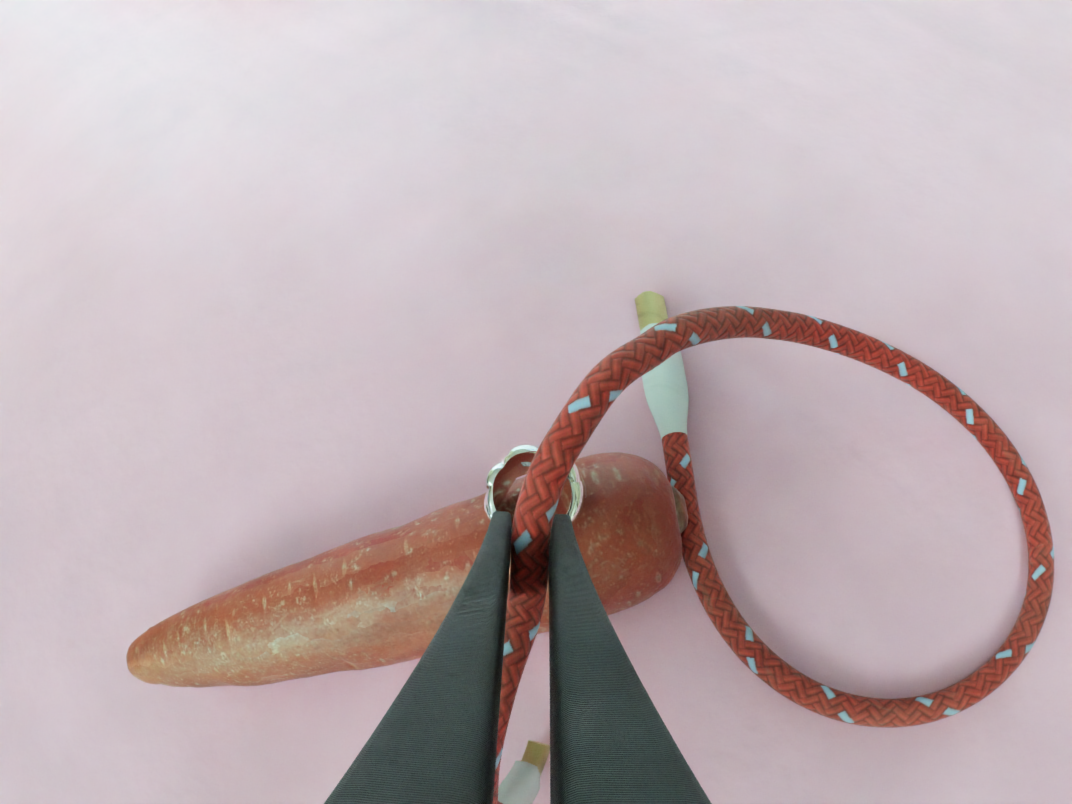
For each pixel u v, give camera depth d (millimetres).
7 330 326
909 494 210
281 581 200
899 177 261
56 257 341
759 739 190
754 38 308
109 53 430
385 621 190
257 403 272
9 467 286
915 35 293
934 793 173
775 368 237
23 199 375
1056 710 174
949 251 243
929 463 213
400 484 245
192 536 252
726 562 213
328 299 287
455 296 275
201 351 289
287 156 332
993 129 263
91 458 278
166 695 227
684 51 312
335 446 256
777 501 218
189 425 274
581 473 193
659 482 193
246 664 196
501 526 152
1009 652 178
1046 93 266
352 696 216
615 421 240
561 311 262
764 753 188
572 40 329
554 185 290
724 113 290
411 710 98
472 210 292
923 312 235
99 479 272
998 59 279
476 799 85
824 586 204
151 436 276
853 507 212
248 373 279
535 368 254
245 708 221
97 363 300
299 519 247
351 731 212
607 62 317
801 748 186
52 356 309
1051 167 250
